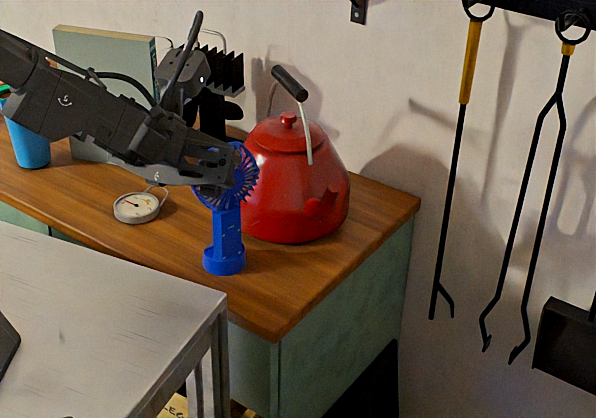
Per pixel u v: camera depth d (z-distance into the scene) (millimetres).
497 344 1284
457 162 1126
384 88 1193
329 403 1226
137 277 978
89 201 1206
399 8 1119
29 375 847
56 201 1205
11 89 743
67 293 953
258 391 1065
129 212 1167
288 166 1079
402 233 1230
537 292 1194
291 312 1011
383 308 1274
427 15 1098
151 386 838
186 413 1300
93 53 1190
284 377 1065
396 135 1218
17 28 1667
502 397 1328
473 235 1216
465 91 1062
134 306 935
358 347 1244
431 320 1345
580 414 1248
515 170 1124
